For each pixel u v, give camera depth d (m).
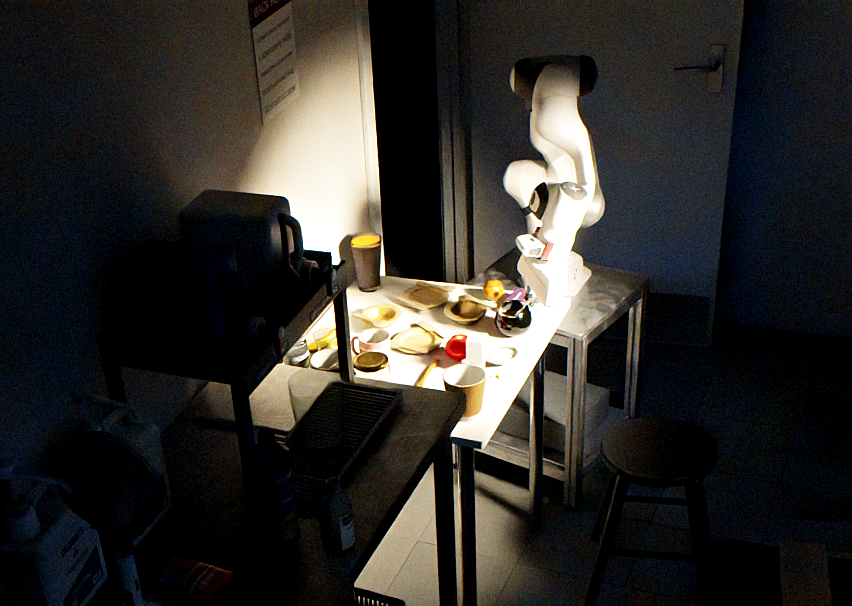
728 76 3.988
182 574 2.477
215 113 2.929
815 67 4.050
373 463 2.728
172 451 2.877
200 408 3.007
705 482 3.932
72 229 2.530
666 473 3.277
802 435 4.052
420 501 4.061
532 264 3.226
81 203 2.541
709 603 3.424
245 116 3.053
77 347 2.617
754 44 4.101
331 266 2.694
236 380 2.498
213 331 2.542
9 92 2.292
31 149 2.374
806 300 4.475
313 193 3.451
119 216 2.665
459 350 3.271
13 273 2.393
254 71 3.052
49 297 2.504
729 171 4.361
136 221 2.724
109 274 2.671
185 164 2.855
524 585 3.672
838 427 4.059
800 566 3.400
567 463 3.818
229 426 2.927
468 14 4.261
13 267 2.390
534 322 3.416
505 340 3.363
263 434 2.426
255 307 2.688
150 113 2.697
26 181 2.378
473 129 4.430
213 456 2.837
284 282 2.697
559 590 3.634
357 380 3.008
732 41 3.926
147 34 2.636
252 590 2.449
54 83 2.399
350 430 2.835
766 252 4.451
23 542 2.318
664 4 3.947
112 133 2.590
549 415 3.905
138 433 2.557
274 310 2.667
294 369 3.089
